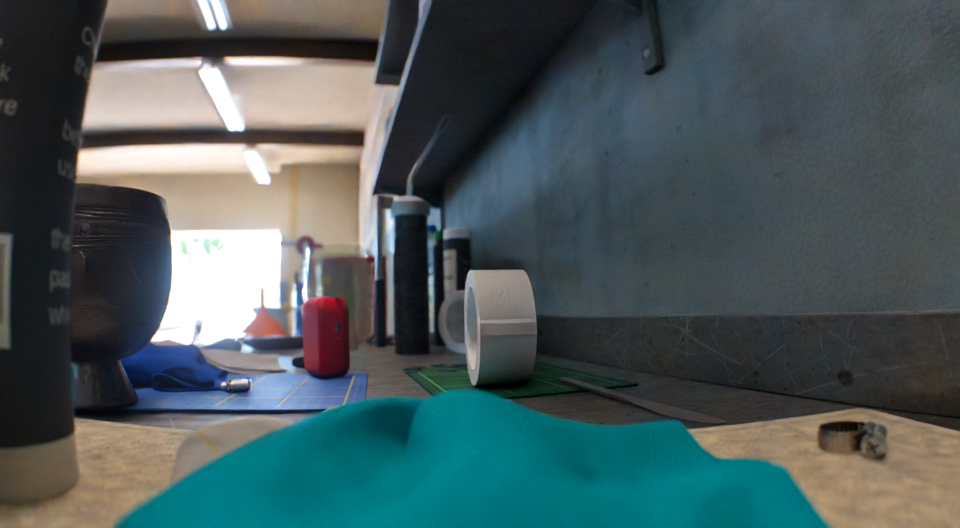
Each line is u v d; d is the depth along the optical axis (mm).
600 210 633
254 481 127
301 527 112
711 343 408
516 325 416
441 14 613
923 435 173
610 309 612
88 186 279
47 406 139
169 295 348
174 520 88
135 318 304
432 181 1491
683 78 457
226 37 3839
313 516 126
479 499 123
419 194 1555
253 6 3449
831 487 142
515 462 143
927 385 216
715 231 427
